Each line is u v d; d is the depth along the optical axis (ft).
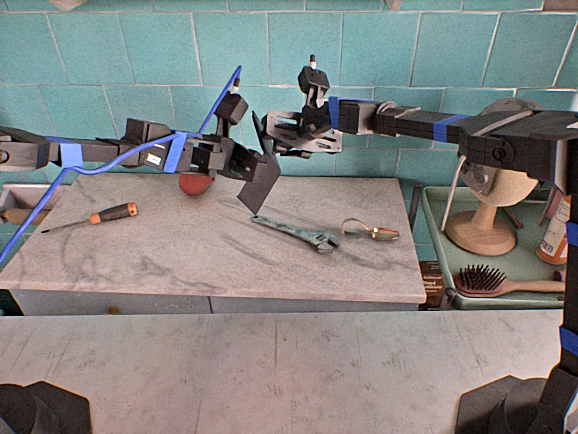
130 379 2.151
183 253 2.847
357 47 2.925
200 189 3.266
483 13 2.751
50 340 2.340
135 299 2.777
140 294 2.743
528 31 2.800
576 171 1.205
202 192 3.392
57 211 3.228
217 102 2.327
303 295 2.589
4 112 3.390
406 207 3.733
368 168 3.512
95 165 3.652
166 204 3.276
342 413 1.999
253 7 2.808
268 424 1.965
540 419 1.530
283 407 2.026
